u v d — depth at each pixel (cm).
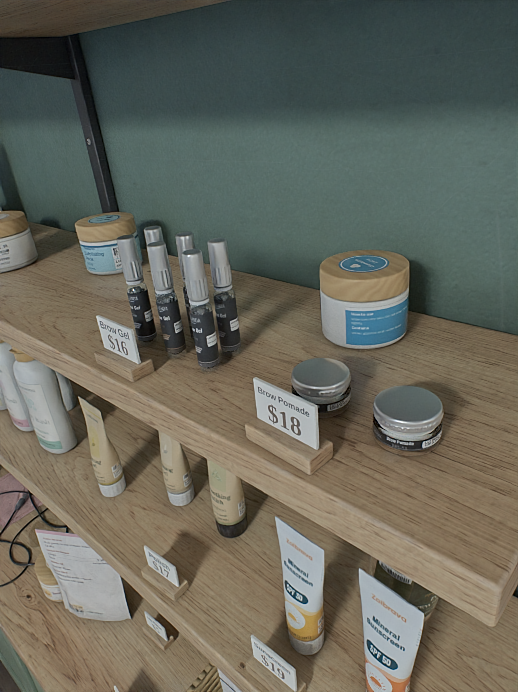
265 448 32.0
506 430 31.8
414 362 39.7
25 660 85.2
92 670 82.4
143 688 79.2
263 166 55.2
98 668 82.6
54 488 74.0
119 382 41.1
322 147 49.4
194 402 37.6
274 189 55.4
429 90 40.9
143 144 67.3
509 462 29.3
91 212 83.1
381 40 41.8
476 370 37.9
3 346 80.7
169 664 82.0
